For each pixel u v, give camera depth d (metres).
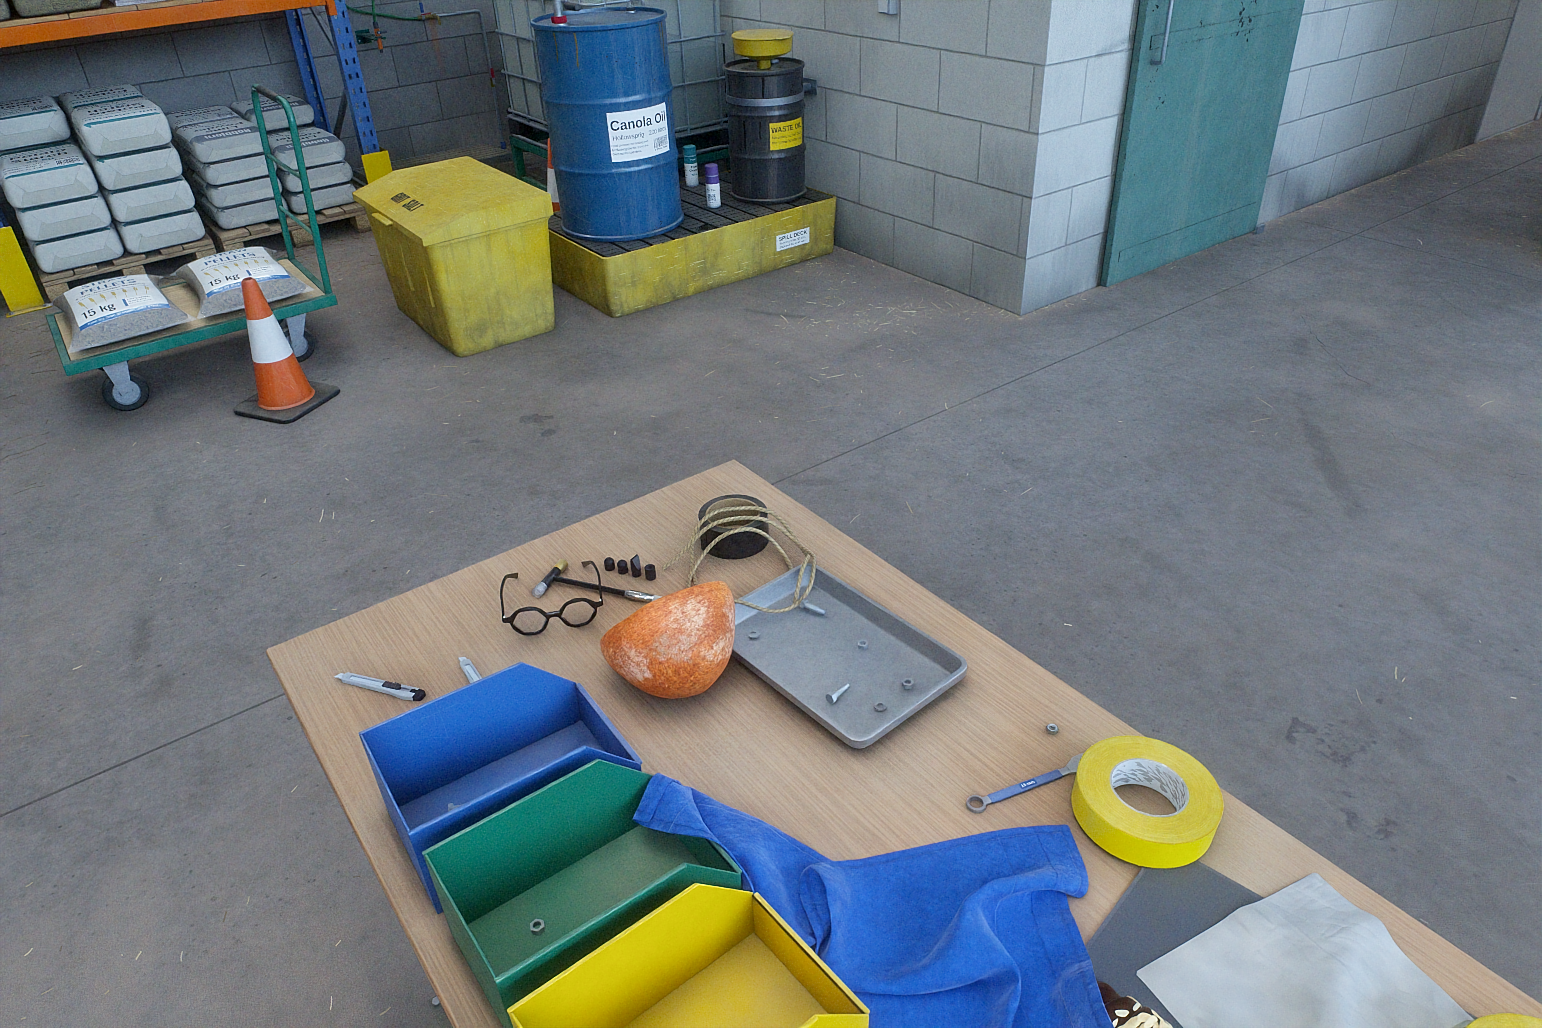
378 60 6.476
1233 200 4.855
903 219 4.692
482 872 0.974
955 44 4.076
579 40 4.028
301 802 2.234
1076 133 4.043
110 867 2.101
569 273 4.653
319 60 6.272
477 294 4.088
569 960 0.859
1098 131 4.120
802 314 4.429
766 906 0.932
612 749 1.149
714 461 3.406
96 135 4.734
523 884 1.017
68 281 4.904
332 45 5.442
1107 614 2.669
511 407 3.794
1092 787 1.056
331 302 4.113
